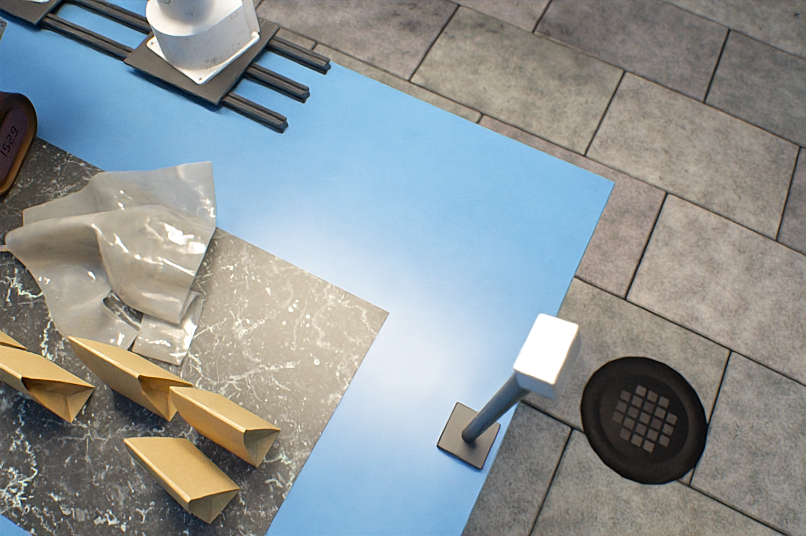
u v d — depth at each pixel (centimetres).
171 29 81.3
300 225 80.8
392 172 84.7
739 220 164.8
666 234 162.3
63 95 88.9
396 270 78.4
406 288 77.4
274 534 65.3
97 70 91.0
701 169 171.3
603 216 164.2
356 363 73.0
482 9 194.7
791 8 199.9
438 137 87.3
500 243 80.4
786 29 195.8
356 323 75.1
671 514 133.3
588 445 139.1
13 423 69.1
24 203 81.0
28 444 68.2
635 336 150.3
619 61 187.1
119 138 85.9
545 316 35.6
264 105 88.9
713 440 140.2
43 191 81.9
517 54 187.2
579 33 191.5
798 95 184.1
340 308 75.9
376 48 187.0
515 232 81.2
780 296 155.6
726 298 155.0
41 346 73.0
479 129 88.0
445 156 86.0
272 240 79.8
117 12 93.3
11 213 80.4
